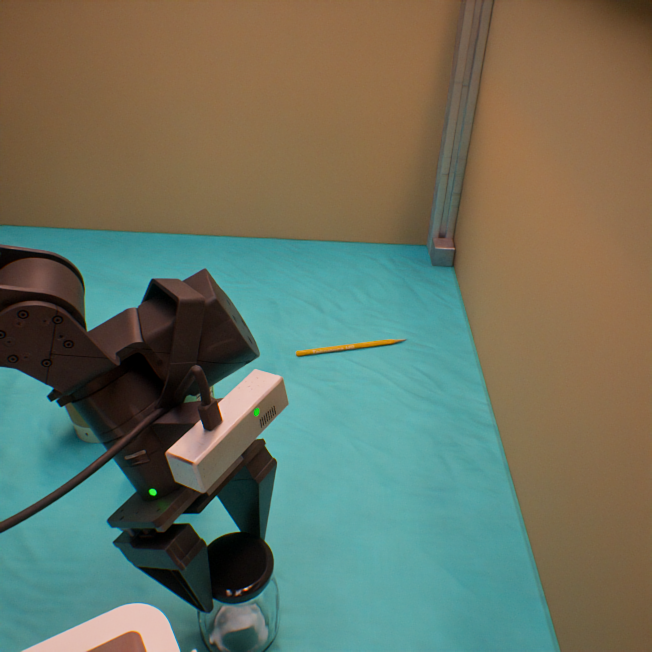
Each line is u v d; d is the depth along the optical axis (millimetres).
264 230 1188
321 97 1051
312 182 1132
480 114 976
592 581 505
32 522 657
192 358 435
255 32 1000
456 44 987
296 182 1133
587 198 547
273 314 985
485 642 569
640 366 442
